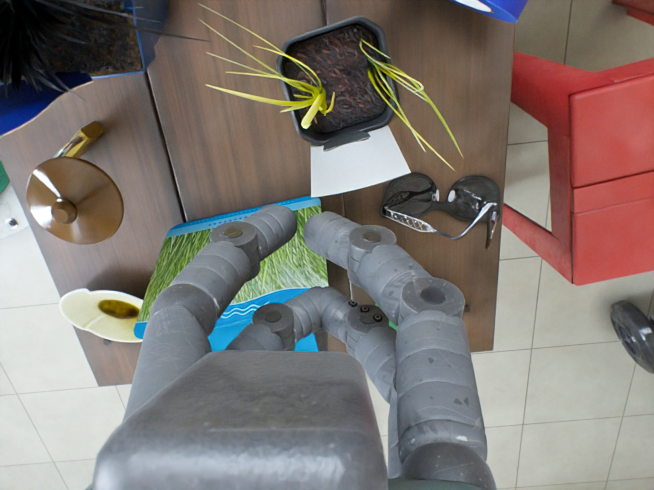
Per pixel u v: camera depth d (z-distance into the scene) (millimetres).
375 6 452
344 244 163
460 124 503
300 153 517
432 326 123
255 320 181
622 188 642
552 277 1234
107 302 593
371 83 400
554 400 1430
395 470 134
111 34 330
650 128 605
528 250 1198
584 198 649
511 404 1437
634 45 981
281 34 463
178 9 453
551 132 668
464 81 483
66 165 385
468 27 460
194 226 541
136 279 589
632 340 1169
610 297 1262
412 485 87
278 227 173
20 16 270
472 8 428
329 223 170
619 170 631
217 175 528
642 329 1125
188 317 129
